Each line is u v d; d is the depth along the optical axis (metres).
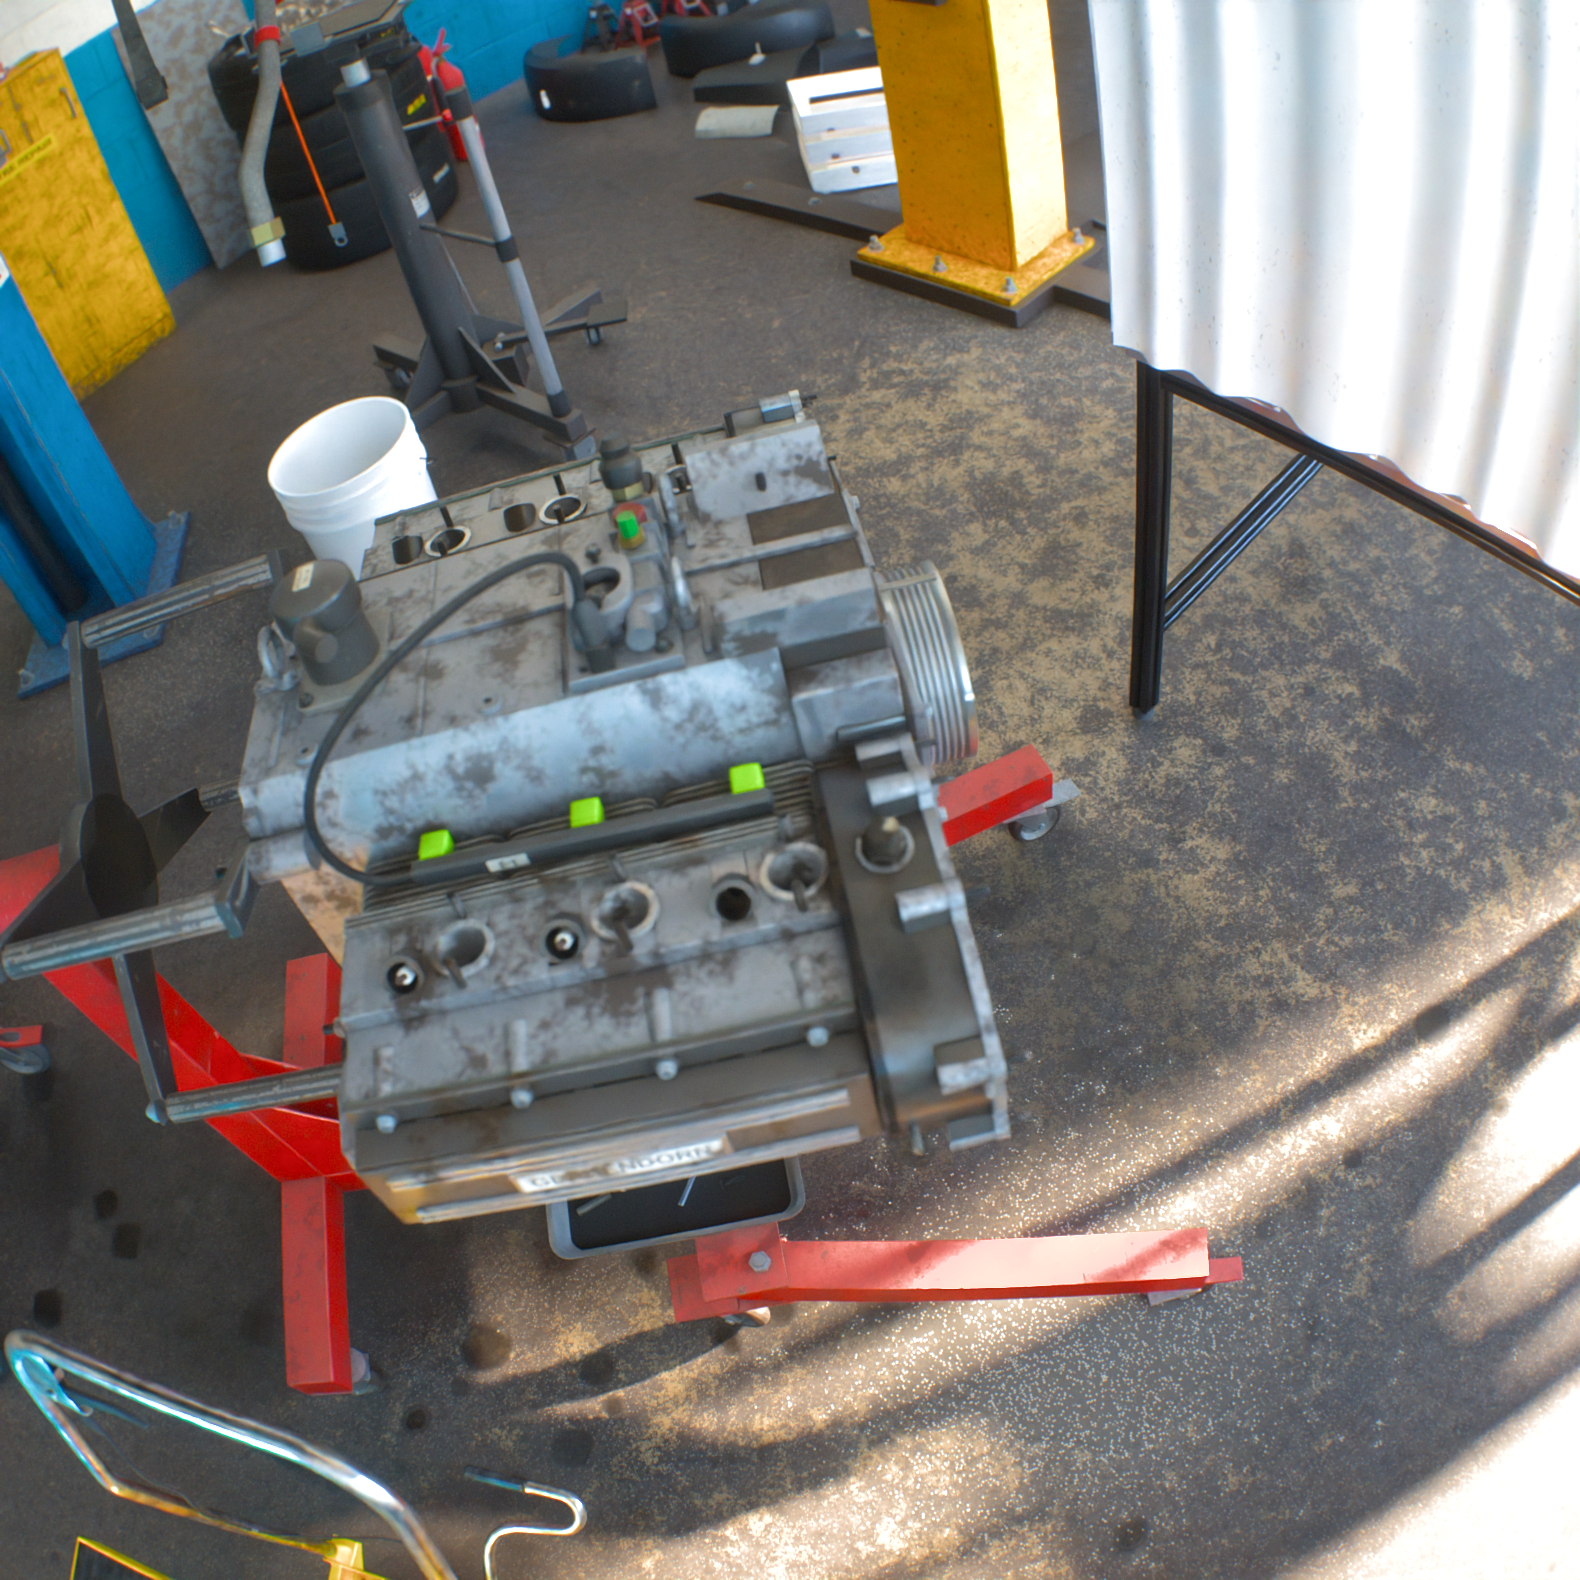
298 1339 1.478
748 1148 0.851
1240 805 1.940
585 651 0.903
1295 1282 1.486
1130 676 2.013
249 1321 1.685
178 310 3.819
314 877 0.983
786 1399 1.524
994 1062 0.783
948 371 2.730
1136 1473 1.380
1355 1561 1.232
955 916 0.818
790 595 0.891
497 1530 1.299
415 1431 1.557
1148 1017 1.760
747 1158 0.856
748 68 3.865
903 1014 0.799
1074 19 4.140
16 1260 1.786
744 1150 0.851
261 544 2.809
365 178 3.467
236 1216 1.795
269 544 2.801
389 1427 1.564
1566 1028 1.597
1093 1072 1.726
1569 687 1.950
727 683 0.924
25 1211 1.843
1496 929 1.719
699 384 2.851
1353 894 1.808
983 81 2.436
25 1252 1.794
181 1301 1.715
